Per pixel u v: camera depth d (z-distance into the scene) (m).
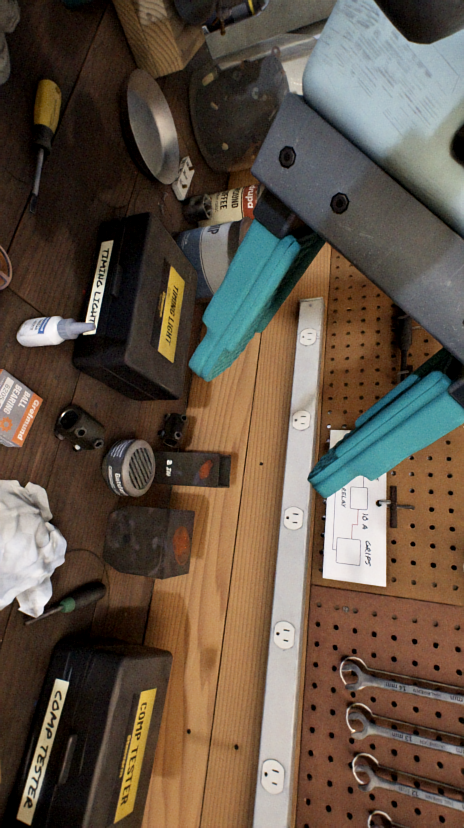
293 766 0.534
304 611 0.602
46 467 0.484
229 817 0.543
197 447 0.767
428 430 0.127
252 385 0.776
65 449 0.512
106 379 0.551
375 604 0.574
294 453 0.668
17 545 0.412
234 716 0.584
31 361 0.465
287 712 0.540
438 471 0.609
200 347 0.164
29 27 0.463
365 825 0.494
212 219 0.843
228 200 0.825
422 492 0.606
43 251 0.481
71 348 0.522
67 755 0.425
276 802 0.509
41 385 0.478
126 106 0.582
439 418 0.123
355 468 0.149
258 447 0.725
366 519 0.602
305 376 0.712
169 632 0.659
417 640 0.543
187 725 0.601
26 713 0.457
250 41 1.168
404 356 0.671
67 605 0.491
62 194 0.508
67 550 0.515
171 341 0.587
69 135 0.520
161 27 0.609
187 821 0.558
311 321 0.749
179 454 0.646
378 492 0.611
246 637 0.617
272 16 1.109
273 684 0.557
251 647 0.610
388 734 0.498
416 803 0.485
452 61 0.078
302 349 0.734
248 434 0.743
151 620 0.677
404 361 0.668
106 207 0.586
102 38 0.579
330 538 0.608
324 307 0.781
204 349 0.163
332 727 0.540
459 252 0.092
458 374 0.119
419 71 0.081
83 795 0.412
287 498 0.644
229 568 0.664
